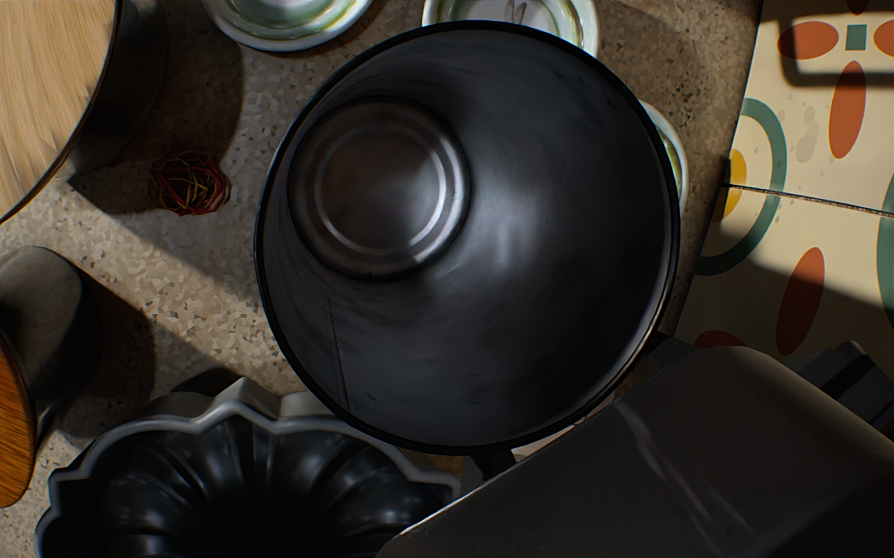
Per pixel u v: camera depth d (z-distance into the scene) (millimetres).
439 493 292
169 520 327
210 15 260
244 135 301
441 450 149
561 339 191
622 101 144
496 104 226
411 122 319
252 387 283
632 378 397
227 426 322
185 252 306
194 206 302
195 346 319
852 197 269
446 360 213
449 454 149
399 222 331
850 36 274
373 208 325
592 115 165
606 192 184
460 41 145
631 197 170
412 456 293
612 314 175
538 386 177
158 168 287
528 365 191
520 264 248
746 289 336
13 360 183
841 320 264
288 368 336
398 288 317
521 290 235
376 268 333
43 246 281
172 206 297
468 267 296
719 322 353
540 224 240
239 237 313
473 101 243
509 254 263
